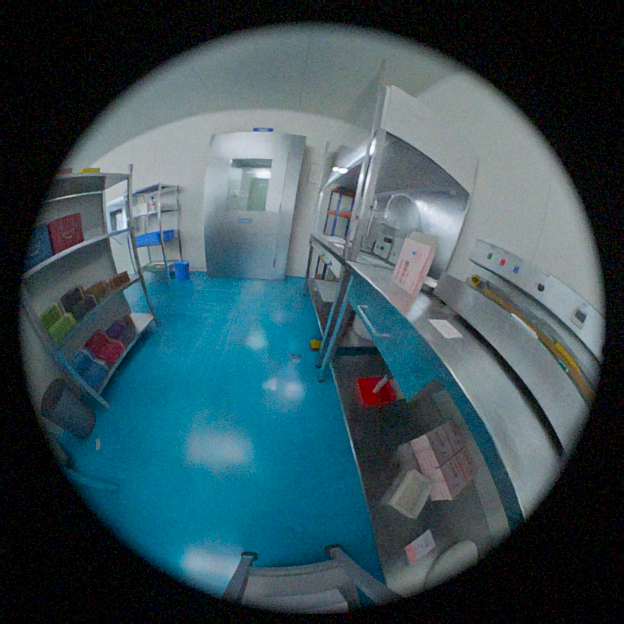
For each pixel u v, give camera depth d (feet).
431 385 0.790
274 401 2.776
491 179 0.924
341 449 2.160
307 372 3.522
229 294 5.771
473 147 0.885
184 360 2.947
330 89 1.843
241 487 1.355
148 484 0.710
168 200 4.704
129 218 1.618
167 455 1.287
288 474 1.698
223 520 0.818
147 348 2.783
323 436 2.343
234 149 3.630
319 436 2.335
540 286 0.454
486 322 0.865
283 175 4.745
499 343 0.720
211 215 5.233
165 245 6.053
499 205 1.001
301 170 5.409
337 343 2.650
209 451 1.666
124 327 2.418
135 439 1.156
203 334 3.779
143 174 3.157
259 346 3.905
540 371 0.309
